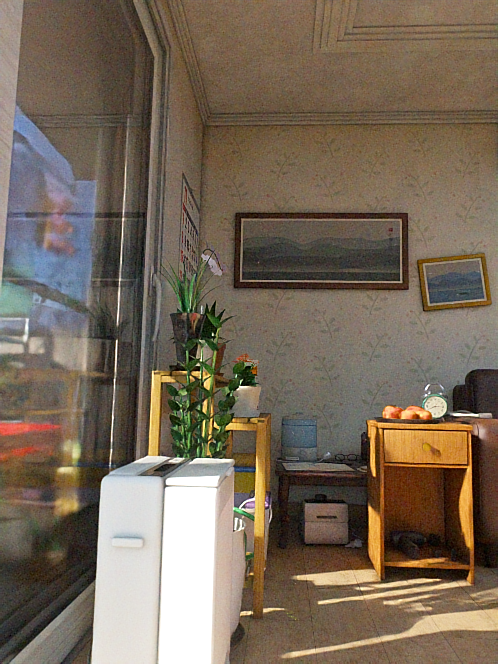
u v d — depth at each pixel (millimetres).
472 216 3076
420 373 2989
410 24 2405
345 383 3007
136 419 1972
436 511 2263
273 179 3174
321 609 1674
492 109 3085
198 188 3101
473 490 2159
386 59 2655
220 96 3015
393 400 2980
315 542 2396
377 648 1418
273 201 3158
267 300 3090
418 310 3031
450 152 3128
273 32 2478
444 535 2250
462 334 3000
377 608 1692
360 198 3128
